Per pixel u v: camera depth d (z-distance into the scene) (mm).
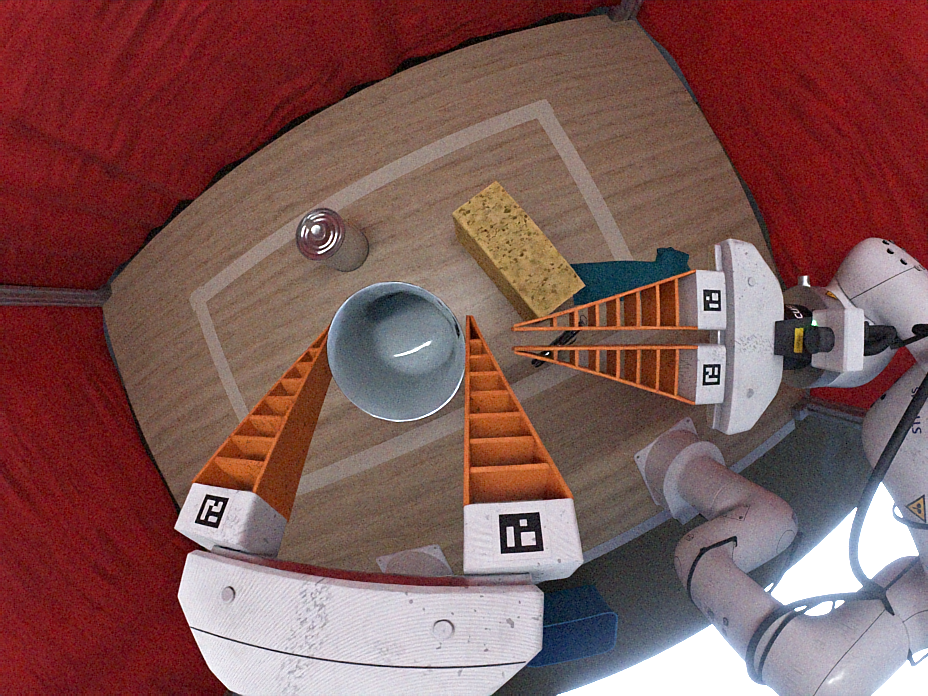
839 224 330
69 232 330
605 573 1298
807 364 170
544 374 525
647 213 503
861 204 277
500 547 95
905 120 149
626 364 212
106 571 330
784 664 116
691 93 1029
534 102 490
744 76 348
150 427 545
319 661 65
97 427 442
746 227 500
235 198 507
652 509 543
